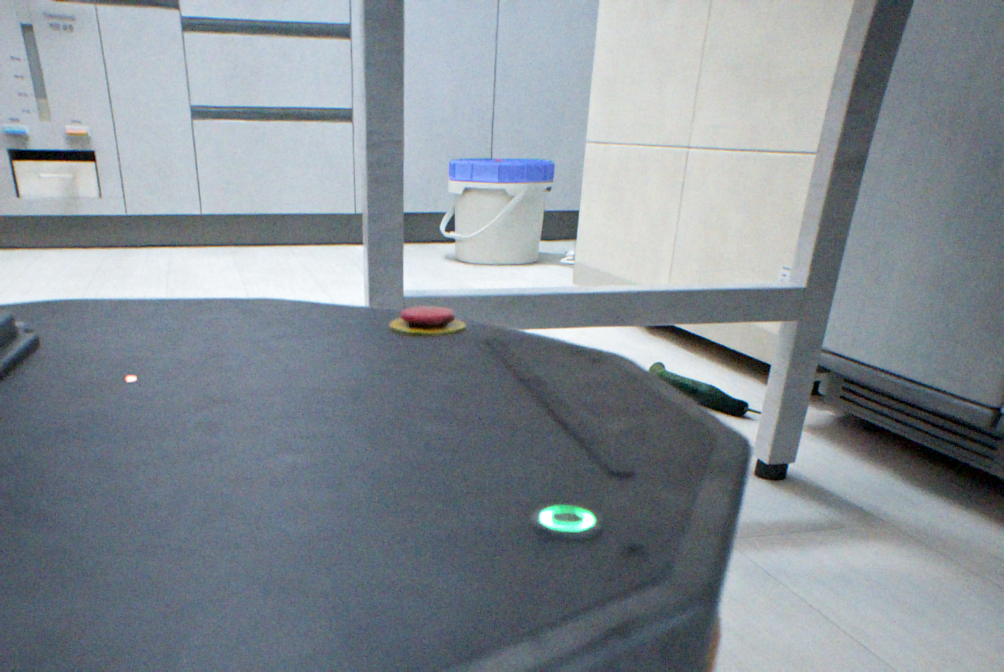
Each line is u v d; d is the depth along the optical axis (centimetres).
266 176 279.7
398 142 79.6
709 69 146.3
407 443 34.5
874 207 100.9
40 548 25.6
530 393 41.1
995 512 94.9
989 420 89.0
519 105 287.0
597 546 26.1
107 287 217.2
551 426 36.6
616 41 175.9
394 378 43.3
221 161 274.9
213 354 47.2
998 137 86.1
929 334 95.0
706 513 28.6
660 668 23.3
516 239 256.4
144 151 269.0
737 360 155.8
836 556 84.9
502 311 88.3
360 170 285.1
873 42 82.5
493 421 37.1
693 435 35.6
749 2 135.3
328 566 24.8
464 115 284.6
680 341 169.3
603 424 36.8
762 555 85.0
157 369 44.2
